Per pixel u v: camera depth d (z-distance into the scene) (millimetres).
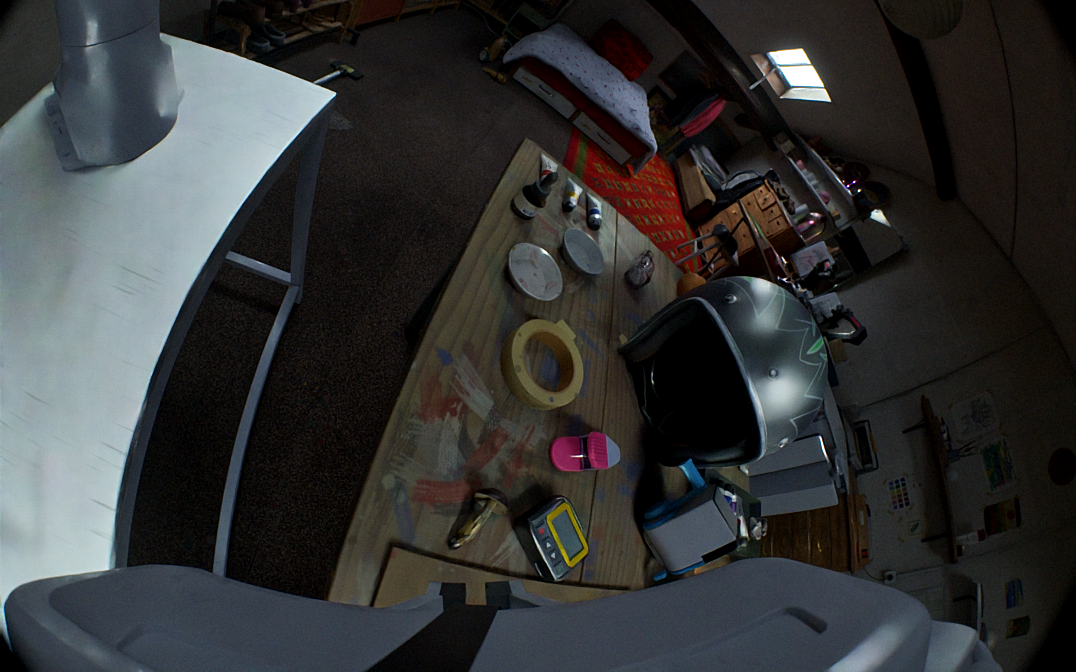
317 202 1065
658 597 72
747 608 55
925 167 1462
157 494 477
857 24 1090
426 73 1788
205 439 614
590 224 589
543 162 566
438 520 257
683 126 3496
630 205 2652
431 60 1890
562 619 66
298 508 699
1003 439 689
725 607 58
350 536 211
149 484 471
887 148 1758
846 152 2354
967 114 734
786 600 52
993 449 730
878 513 1223
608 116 2566
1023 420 598
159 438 532
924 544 878
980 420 866
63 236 132
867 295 1885
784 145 2913
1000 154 607
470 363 341
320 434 816
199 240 234
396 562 215
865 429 1471
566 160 2308
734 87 2940
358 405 916
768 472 1052
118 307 167
